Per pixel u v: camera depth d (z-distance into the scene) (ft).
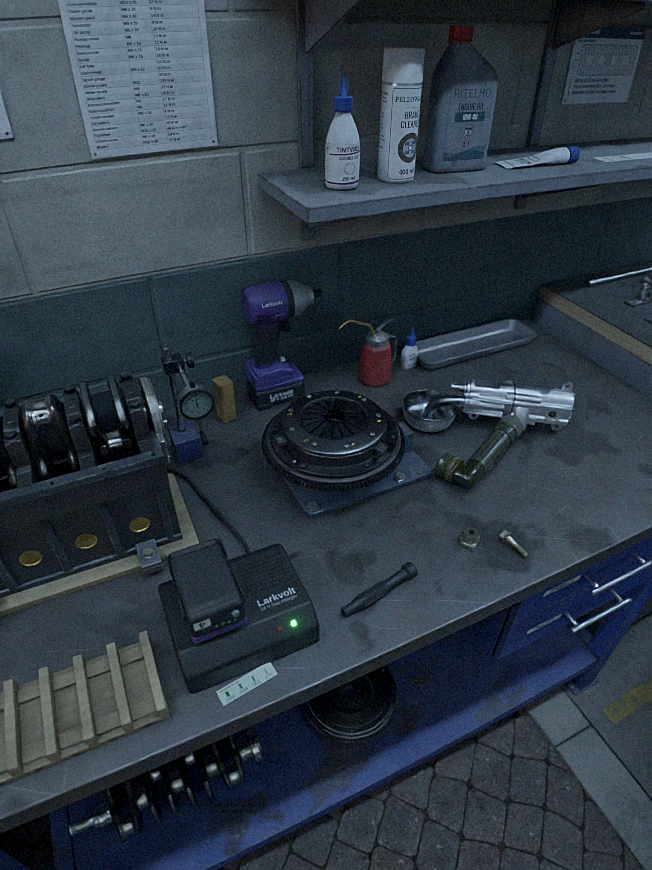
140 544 2.840
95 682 2.332
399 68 2.715
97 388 2.845
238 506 3.196
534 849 4.267
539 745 4.903
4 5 2.331
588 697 5.245
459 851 4.275
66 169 2.829
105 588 2.747
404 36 3.156
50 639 2.522
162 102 2.822
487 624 3.602
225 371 3.978
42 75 2.545
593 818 4.430
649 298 4.623
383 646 2.518
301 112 3.128
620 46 3.785
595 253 4.960
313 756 4.298
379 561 2.896
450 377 4.265
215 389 3.684
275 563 2.625
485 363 4.429
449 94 2.976
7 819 1.972
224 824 3.917
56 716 2.207
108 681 2.337
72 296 3.213
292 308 3.541
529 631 3.573
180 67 2.764
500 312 4.856
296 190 2.944
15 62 2.470
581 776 4.689
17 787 2.028
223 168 3.165
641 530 3.062
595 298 4.650
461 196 3.044
